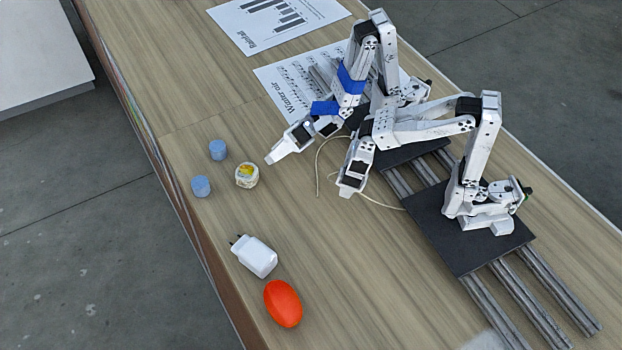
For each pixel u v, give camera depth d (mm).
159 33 1089
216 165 858
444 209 733
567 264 751
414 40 2529
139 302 1616
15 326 1557
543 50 2500
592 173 2000
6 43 1853
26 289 1636
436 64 2412
